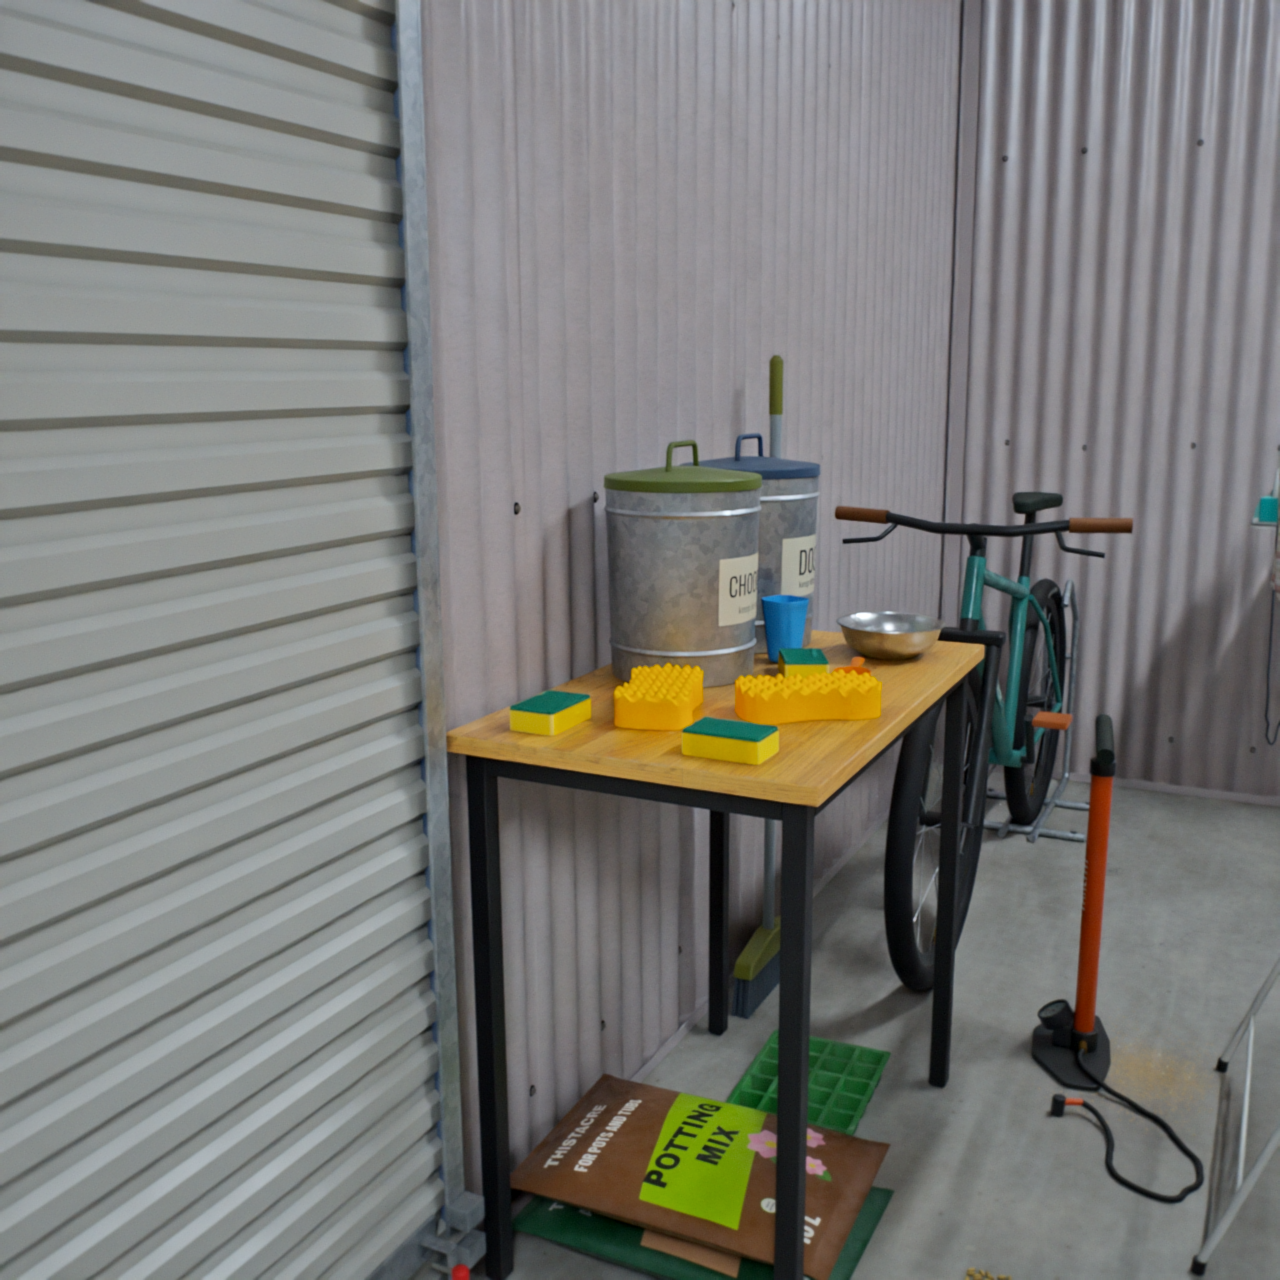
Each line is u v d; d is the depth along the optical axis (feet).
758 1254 5.454
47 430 3.459
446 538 5.337
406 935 5.145
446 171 5.199
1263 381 11.683
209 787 4.111
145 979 3.928
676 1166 5.890
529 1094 6.459
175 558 3.857
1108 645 12.704
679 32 6.961
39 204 3.339
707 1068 7.668
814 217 8.936
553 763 5.083
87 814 3.643
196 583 3.989
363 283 4.567
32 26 3.266
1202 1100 7.272
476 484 5.504
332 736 4.619
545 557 6.170
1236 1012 8.281
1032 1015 8.275
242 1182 4.397
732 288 7.887
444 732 5.083
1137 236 11.908
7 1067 3.469
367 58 4.433
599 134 6.243
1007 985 8.688
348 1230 4.899
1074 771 13.079
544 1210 6.091
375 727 4.855
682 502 5.842
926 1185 6.531
